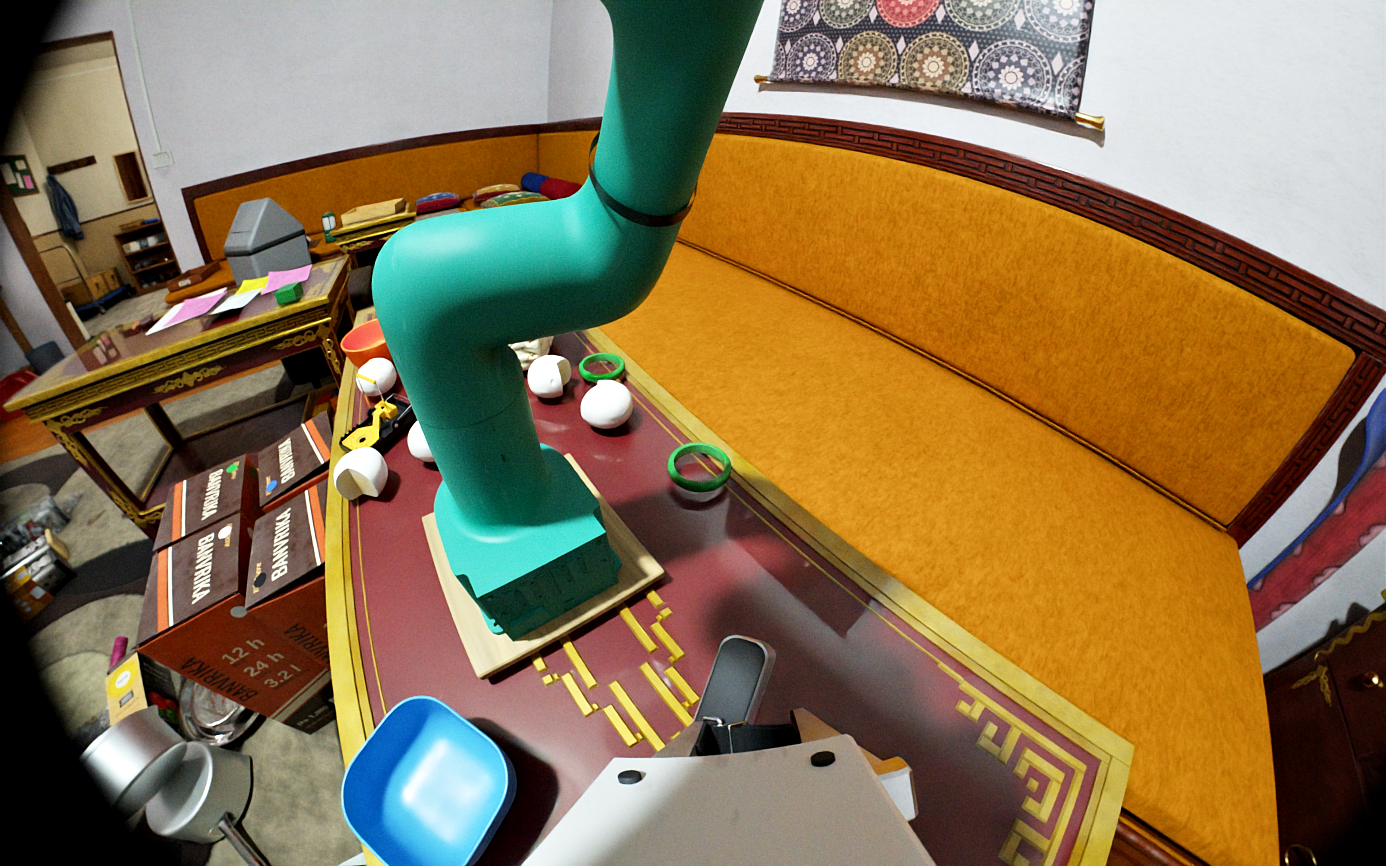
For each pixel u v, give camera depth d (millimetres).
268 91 1333
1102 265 657
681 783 65
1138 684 307
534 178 2699
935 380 981
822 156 1125
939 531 577
